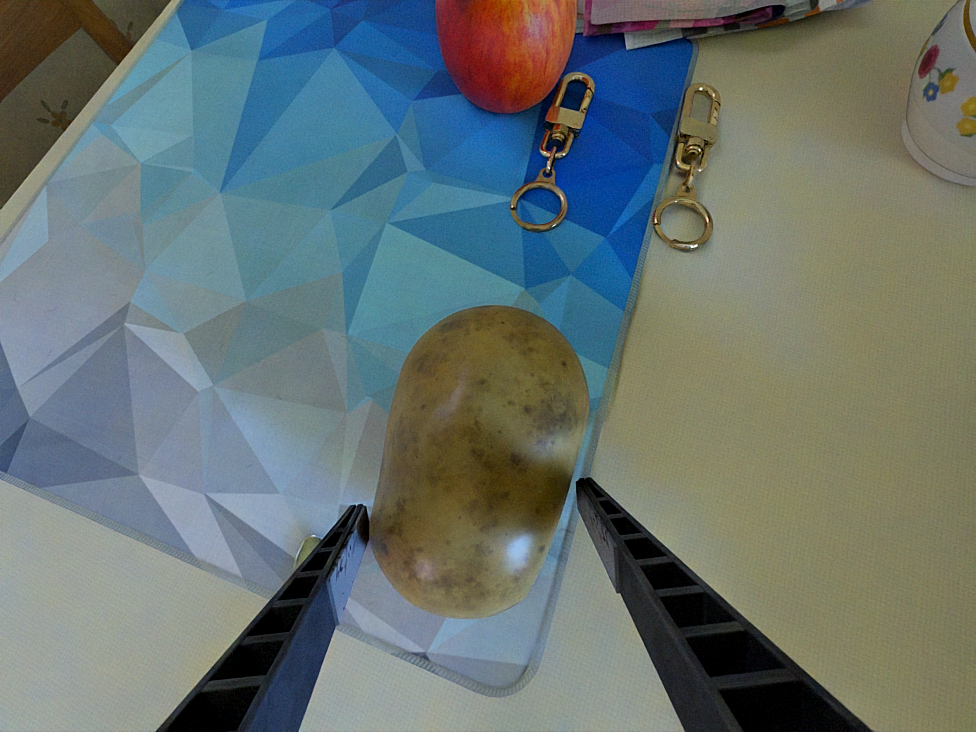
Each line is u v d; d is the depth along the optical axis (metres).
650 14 0.237
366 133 0.241
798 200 0.207
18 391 0.209
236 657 0.080
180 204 0.237
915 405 0.173
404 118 0.242
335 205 0.227
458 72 0.207
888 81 0.224
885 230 0.198
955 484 0.163
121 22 0.691
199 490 0.185
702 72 0.237
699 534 0.165
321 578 0.098
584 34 0.245
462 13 0.186
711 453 0.174
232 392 0.198
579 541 0.168
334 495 0.179
